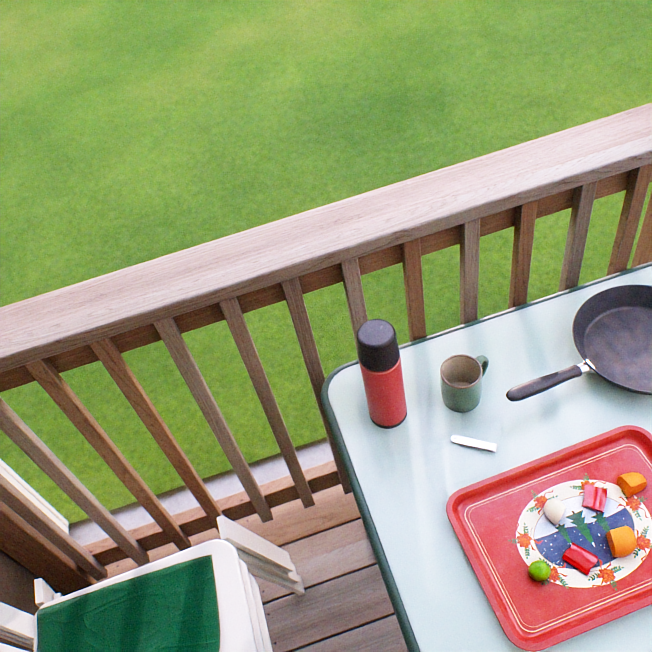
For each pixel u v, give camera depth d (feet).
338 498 6.668
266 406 5.079
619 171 4.236
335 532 6.447
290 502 6.720
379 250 4.358
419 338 5.016
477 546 3.798
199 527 6.285
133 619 4.216
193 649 4.025
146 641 4.102
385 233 4.063
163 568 4.396
